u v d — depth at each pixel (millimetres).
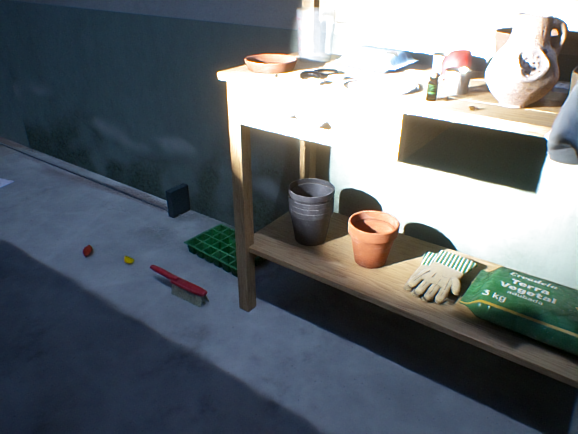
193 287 1765
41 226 2287
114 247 2122
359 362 1522
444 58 1245
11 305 1771
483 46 1344
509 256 1536
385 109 1094
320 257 1559
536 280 1319
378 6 1433
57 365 1512
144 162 2515
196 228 2271
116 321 1692
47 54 2657
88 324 1679
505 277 1323
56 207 2460
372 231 1556
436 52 1319
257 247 1612
